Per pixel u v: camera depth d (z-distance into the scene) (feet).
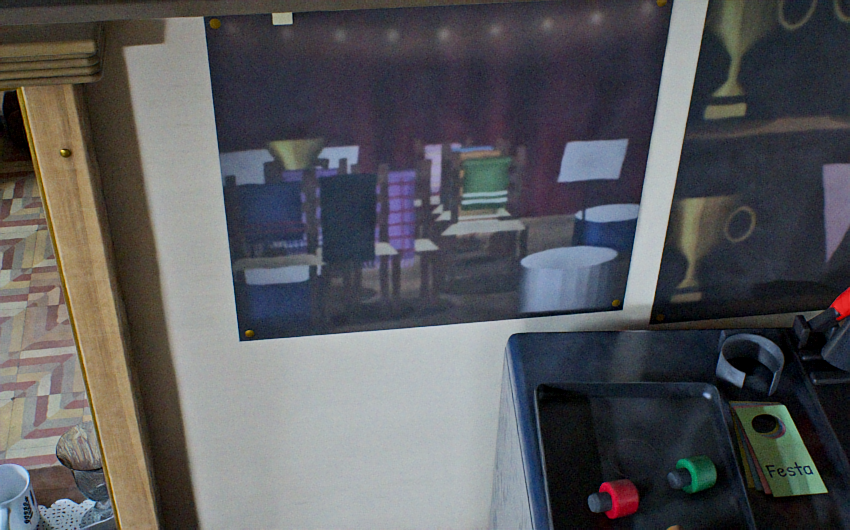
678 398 4.019
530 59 3.705
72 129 3.392
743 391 4.072
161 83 3.569
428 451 4.798
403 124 3.788
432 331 4.381
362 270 4.144
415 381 4.533
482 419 4.725
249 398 4.459
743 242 4.328
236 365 4.343
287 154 3.794
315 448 4.687
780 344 4.264
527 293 4.327
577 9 3.618
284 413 4.537
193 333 4.214
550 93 3.796
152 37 3.470
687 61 3.800
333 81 3.650
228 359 4.318
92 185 3.524
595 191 4.075
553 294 4.350
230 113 3.667
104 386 4.035
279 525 4.952
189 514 4.823
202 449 4.595
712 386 3.984
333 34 3.548
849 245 4.417
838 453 3.847
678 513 3.637
